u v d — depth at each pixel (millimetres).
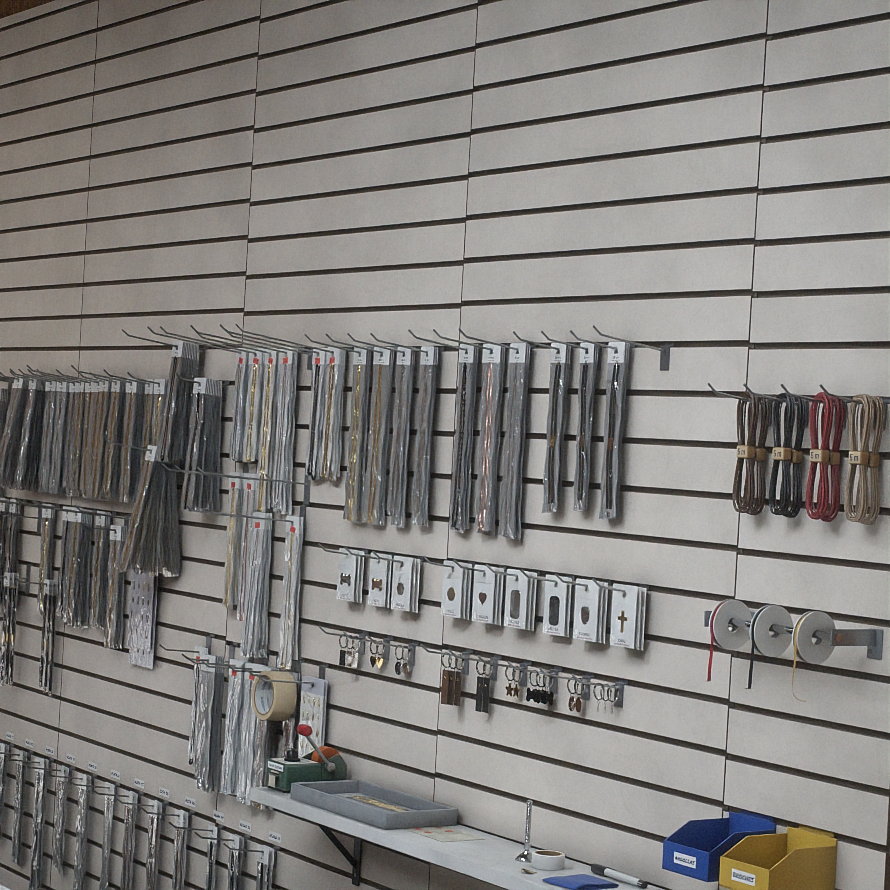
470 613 3985
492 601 3873
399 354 4181
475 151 4038
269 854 4528
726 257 3440
